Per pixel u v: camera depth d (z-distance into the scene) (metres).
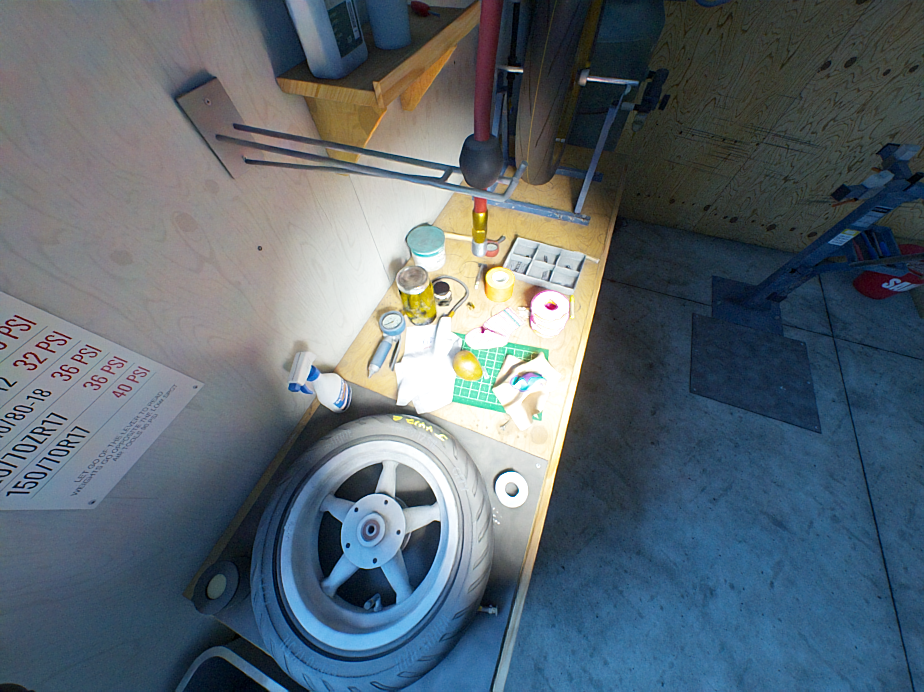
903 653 1.129
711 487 1.429
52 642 0.415
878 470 1.441
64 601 0.412
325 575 0.592
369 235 0.789
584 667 1.140
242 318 0.526
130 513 0.456
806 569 1.263
